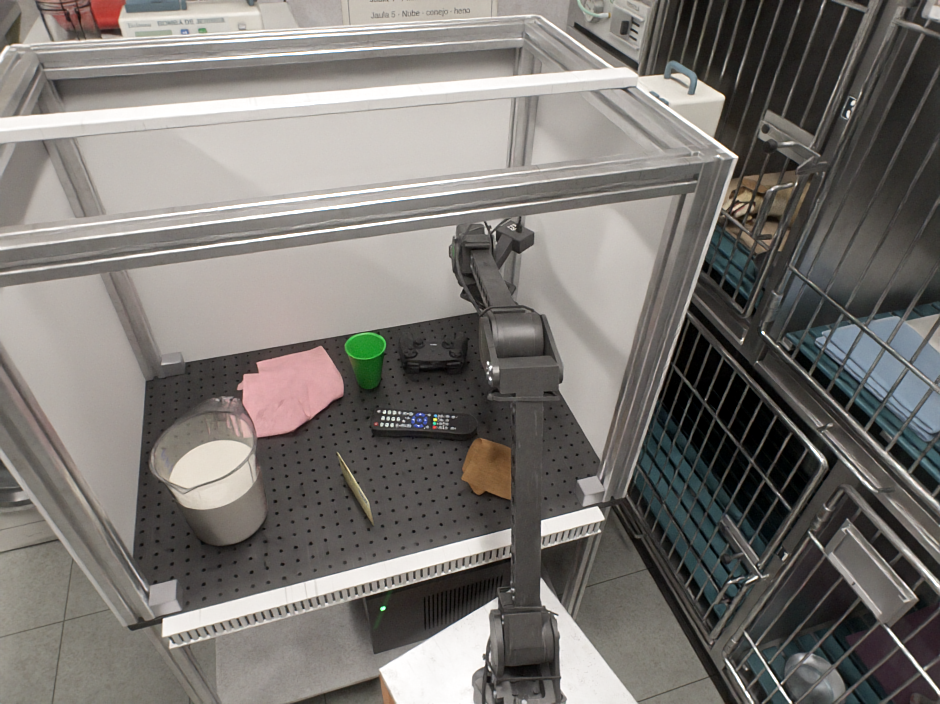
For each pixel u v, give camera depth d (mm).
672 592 1861
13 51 936
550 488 1196
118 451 1100
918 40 817
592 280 1139
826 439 1070
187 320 1353
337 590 1040
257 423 1292
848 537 1068
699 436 2044
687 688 1688
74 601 1818
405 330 1524
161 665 1695
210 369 1408
